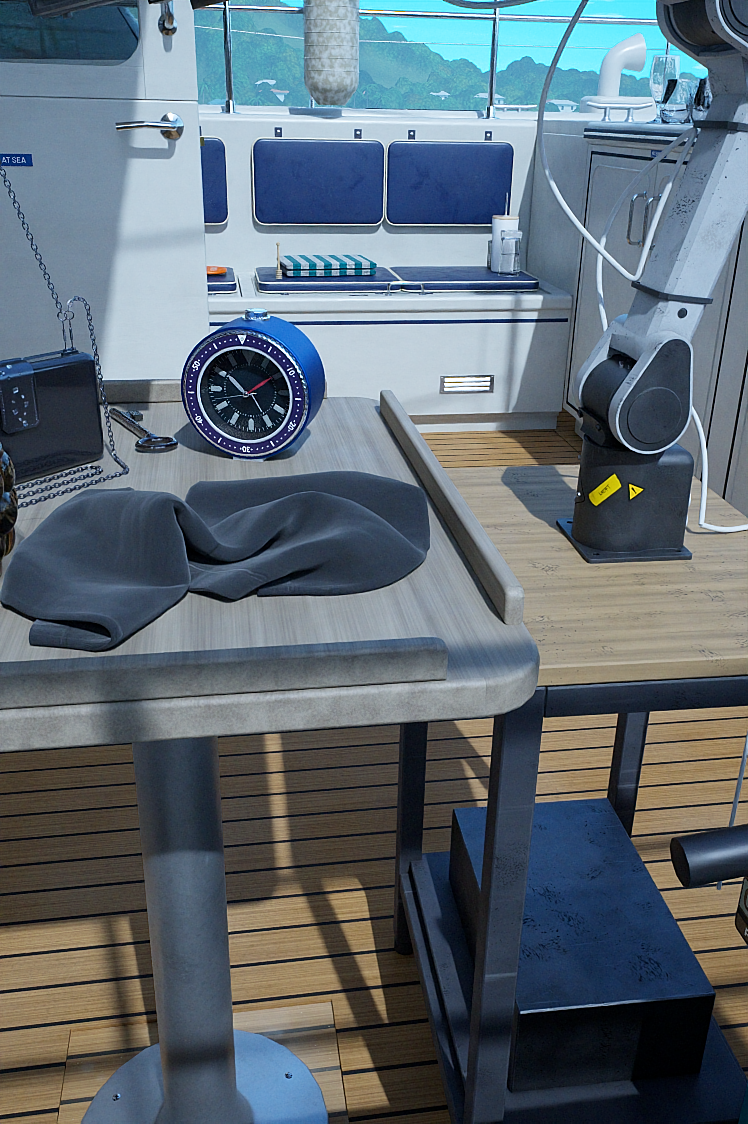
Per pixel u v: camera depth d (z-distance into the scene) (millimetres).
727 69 717
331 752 1660
